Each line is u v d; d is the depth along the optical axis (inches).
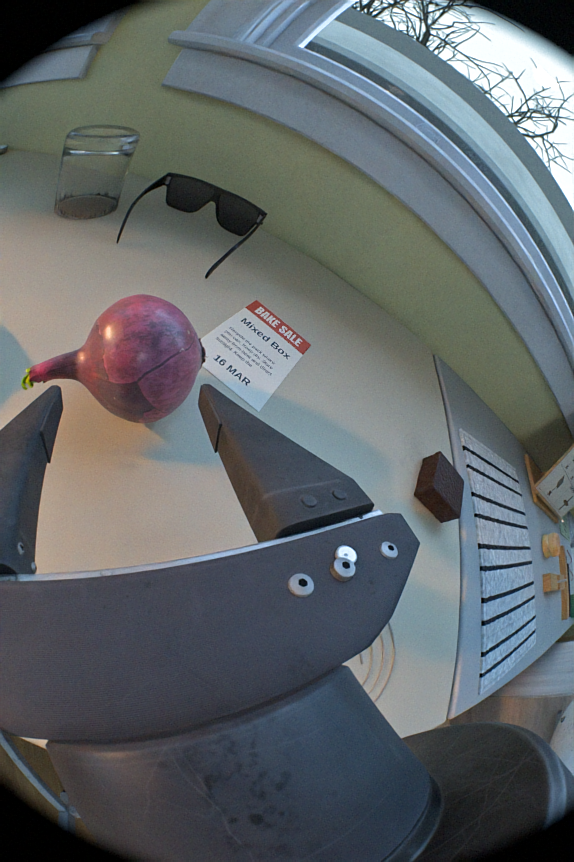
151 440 6.49
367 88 7.14
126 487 5.70
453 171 8.49
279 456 3.85
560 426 24.01
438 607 9.49
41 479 2.59
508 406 23.60
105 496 5.32
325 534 2.75
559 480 22.48
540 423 24.44
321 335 12.28
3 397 4.36
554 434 25.32
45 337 5.50
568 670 20.46
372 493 9.97
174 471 6.53
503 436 23.18
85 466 5.28
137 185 10.11
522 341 17.44
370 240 14.34
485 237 11.75
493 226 10.41
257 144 9.85
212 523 6.54
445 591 10.10
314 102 7.22
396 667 7.29
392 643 7.66
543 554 20.46
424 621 8.80
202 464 7.03
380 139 8.61
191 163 10.67
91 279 6.93
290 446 4.15
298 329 11.55
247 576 2.10
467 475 15.04
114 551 4.96
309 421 9.70
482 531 13.47
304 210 13.29
